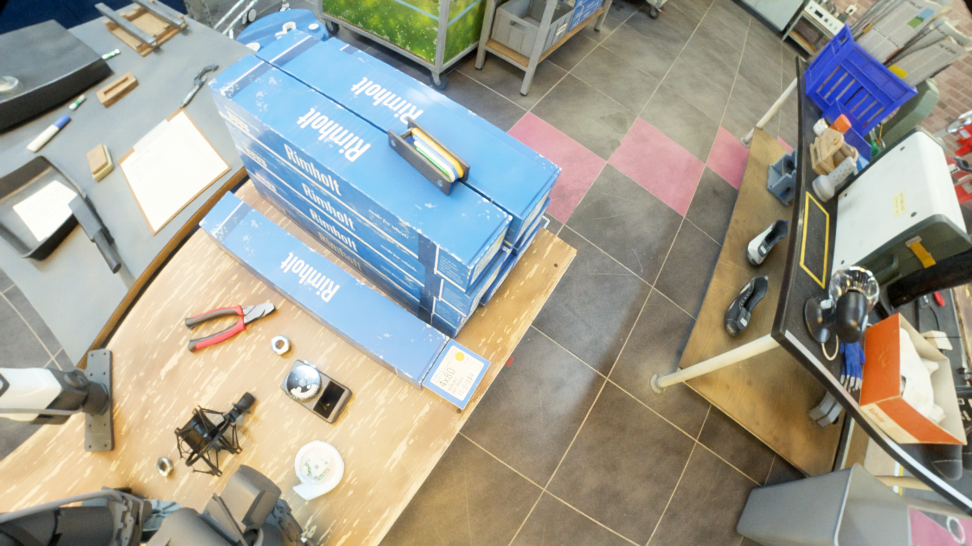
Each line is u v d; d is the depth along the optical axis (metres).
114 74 0.793
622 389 1.559
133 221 0.656
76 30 0.837
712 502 1.430
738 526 1.380
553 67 2.244
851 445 1.436
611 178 1.969
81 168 0.669
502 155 0.497
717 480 1.470
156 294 0.626
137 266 0.626
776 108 2.004
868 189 0.930
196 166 0.726
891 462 1.441
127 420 0.526
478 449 1.381
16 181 0.604
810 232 1.030
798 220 1.037
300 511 0.551
